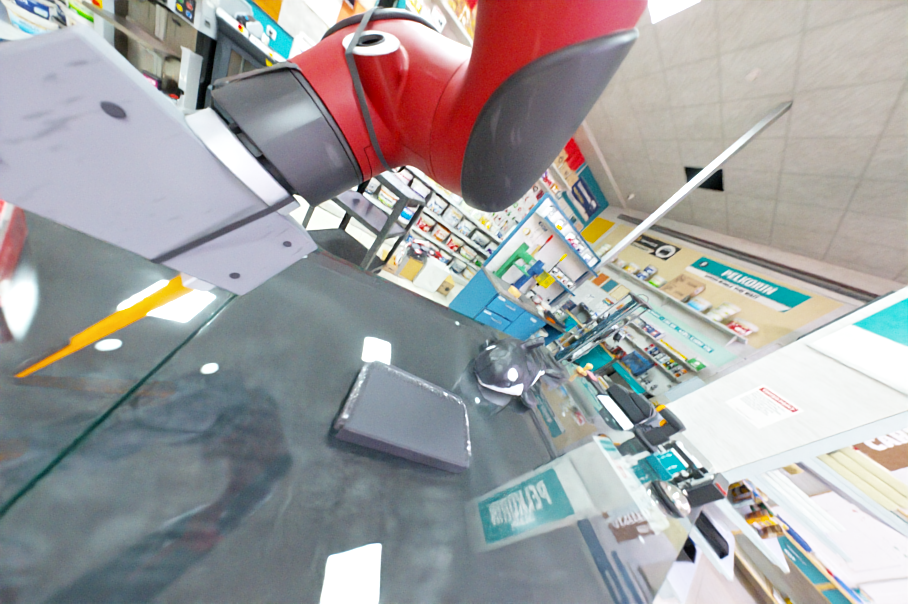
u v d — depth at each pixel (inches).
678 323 166.38
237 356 8.97
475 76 3.45
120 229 4.53
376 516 8.08
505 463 13.95
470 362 20.23
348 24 5.45
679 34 90.98
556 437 20.22
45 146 3.49
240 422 7.61
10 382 5.49
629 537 16.40
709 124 111.08
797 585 98.50
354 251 82.44
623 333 177.48
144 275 8.97
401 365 14.43
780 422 59.53
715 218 160.22
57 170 3.68
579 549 12.74
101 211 4.23
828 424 54.47
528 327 103.87
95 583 4.50
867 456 98.07
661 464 29.08
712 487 28.41
